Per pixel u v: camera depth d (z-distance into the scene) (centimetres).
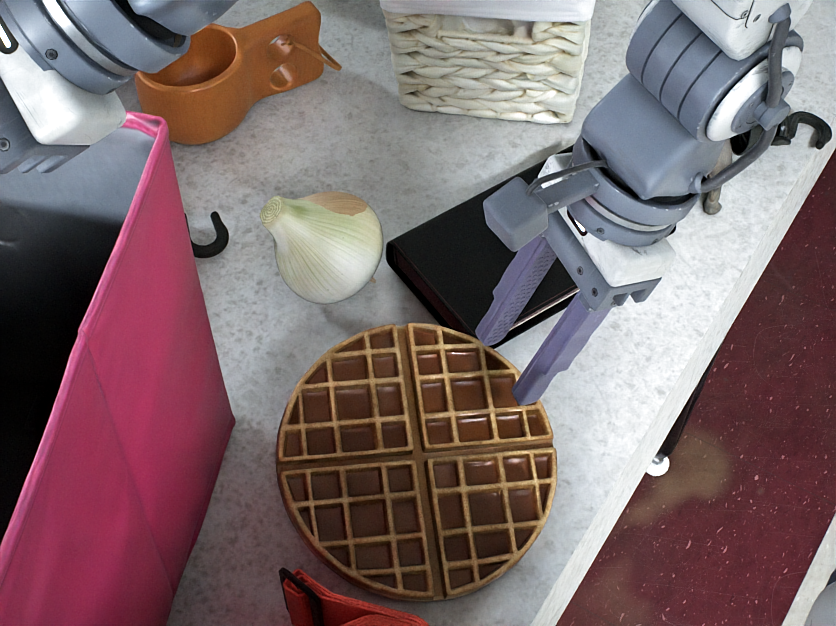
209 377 81.1
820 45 110.7
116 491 66.7
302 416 82.1
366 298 95.2
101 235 75.4
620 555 173.0
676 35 61.5
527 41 98.3
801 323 195.1
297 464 81.6
